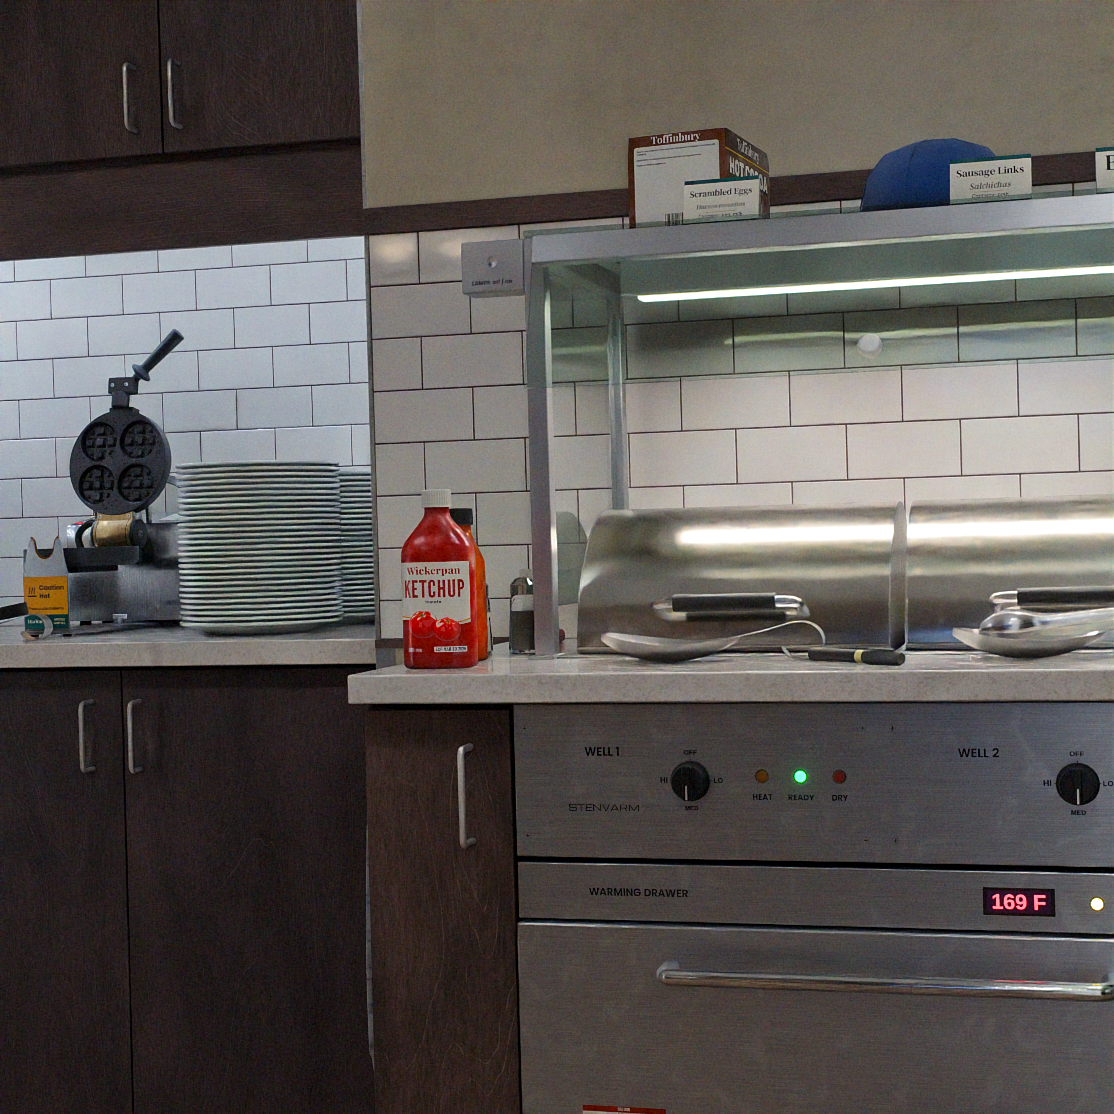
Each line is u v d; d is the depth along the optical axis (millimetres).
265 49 3139
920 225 2120
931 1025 1930
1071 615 2008
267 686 2935
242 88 3151
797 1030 1965
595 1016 2021
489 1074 2062
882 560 2232
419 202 2784
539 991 2037
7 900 3058
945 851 1933
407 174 2788
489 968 2060
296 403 3592
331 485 3107
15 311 3743
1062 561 2175
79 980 3027
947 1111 1927
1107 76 2531
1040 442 2562
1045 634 2153
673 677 1983
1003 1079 1912
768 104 2649
